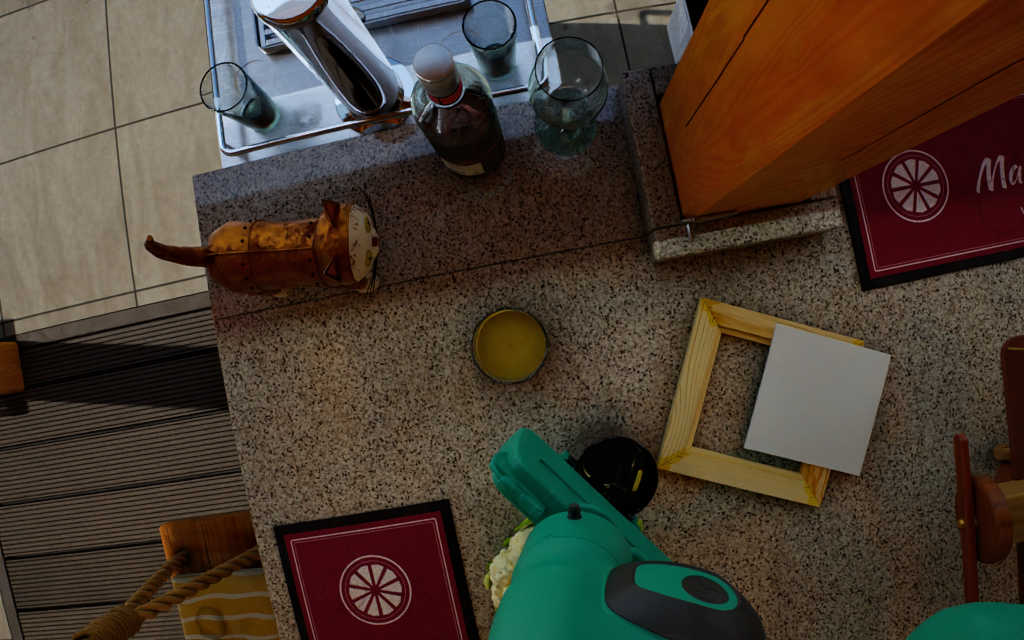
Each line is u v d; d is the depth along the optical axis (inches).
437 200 33.89
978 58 11.42
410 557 33.80
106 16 72.32
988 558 27.60
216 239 28.49
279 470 34.24
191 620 45.02
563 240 33.65
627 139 33.31
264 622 44.73
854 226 32.94
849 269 33.07
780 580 33.22
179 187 71.88
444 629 33.73
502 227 33.77
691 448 33.01
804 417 32.47
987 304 32.76
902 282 32.87
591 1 70.05
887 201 32.82
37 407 72.69
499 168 33.77
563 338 33.65
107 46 72.31
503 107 33.76
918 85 12.87
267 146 37.14
